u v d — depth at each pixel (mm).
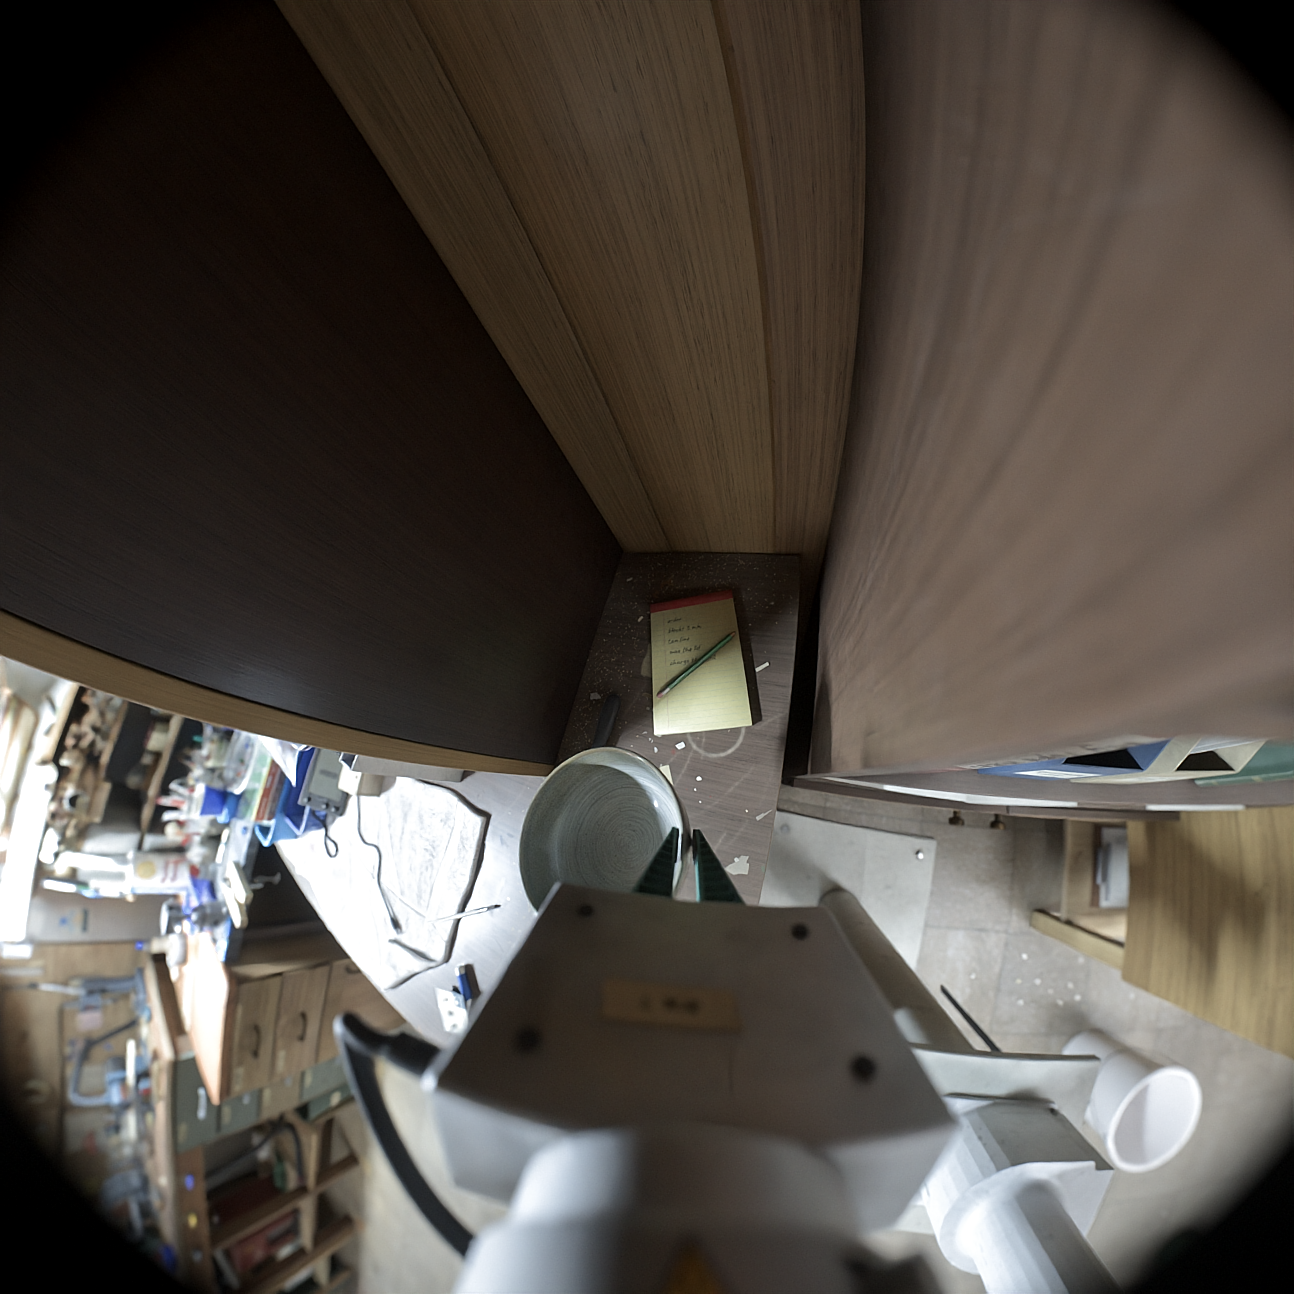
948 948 616
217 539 116
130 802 475
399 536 225
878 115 66
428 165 125
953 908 660
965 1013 304
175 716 575
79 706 403
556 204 157
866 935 500
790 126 98
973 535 73
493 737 337
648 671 467
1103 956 324
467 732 303
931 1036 218
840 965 79
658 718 424
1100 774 170
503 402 296
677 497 435
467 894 392
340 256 128
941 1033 218
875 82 56
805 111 89
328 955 638
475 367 256
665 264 191
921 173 57
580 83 87
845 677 234
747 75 78
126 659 79
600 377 294
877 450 168
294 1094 453
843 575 279
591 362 280
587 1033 56
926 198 60
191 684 108
